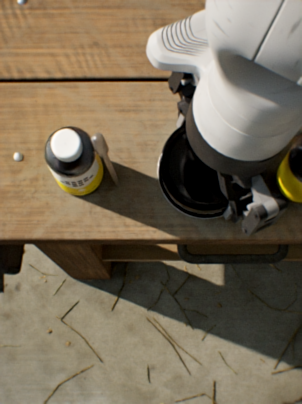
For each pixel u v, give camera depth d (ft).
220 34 1.823
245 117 2.115
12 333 5.696
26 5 3.025
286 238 2.920
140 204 2.937
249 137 2.216
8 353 5.680
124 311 5.705
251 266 5.731
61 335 5.691
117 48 3.002
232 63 1.955
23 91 2.989
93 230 2.928
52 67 2.996
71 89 2.988
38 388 5.651
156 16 3.014
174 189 2.800
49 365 5.668
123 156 2.957
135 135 2.966
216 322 5.690
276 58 1.801
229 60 1.937
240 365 5.654
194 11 3.015
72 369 5.663
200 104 2.283
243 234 2.921
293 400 5.623
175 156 2.815
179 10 3.016
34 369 5.666
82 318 5.703
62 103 2.982
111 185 2.946
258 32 1.772
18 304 5.718
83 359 5.670
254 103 2.047
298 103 2.049
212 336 5.679
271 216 2.566
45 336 5.691
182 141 2.821
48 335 5.692
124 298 5.715
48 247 4.095
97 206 2.938
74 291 5.724
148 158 2.956
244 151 2.292
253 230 2.640
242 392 5.633
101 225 2.930
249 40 1.792
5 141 2.968
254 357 5.659
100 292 5.722
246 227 2.684
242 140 2.240
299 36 1.754
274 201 2.546
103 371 5.660
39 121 2.975
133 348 5.675
